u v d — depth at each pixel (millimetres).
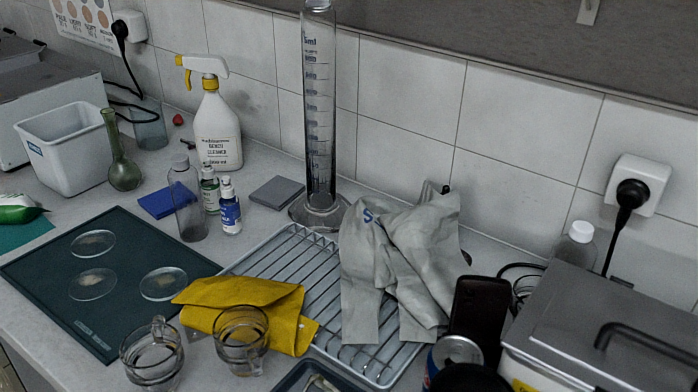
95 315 761
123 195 1016
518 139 809
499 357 666
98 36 1395
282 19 985
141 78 1368
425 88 867
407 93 893
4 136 1030
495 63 774
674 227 728
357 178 1058
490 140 838
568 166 780
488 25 768
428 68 846
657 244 753
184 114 1307
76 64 1167
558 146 775
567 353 480
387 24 868
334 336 702
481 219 920
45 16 1523
